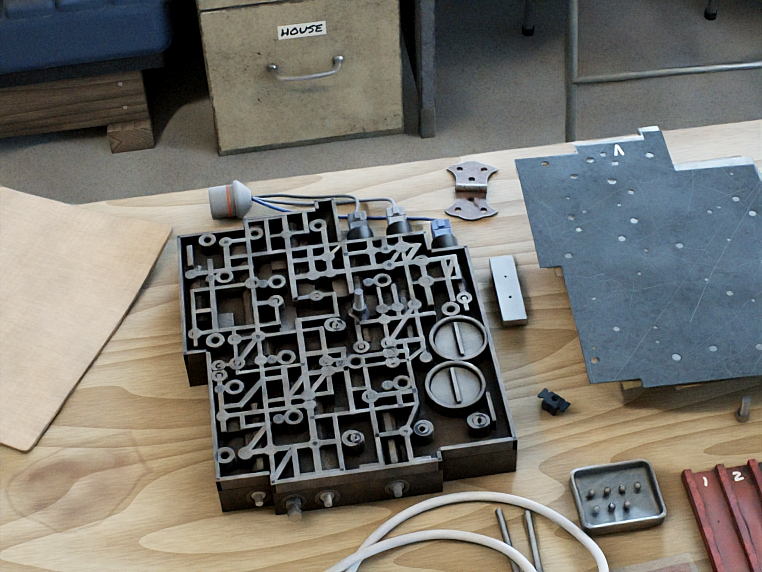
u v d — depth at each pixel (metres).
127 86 2.737
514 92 2.907
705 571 1.091
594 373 1.182
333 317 1.234
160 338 1.283
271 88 2.678
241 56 2.613
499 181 1.407
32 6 2.517
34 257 1.355
